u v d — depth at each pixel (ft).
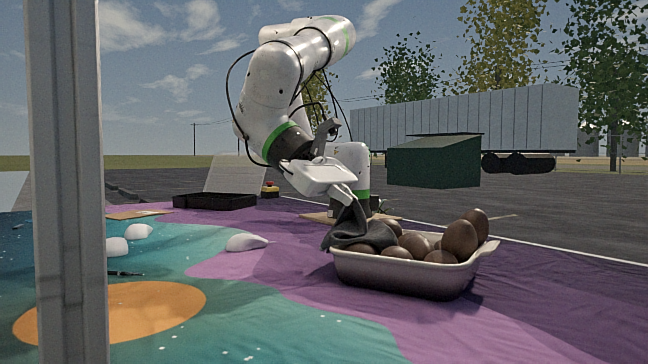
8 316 1.857
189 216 4.746
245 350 1.540
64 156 0.437
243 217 4.677
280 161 2.482
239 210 5.238
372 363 1.447
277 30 3.918
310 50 2.882
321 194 2.526
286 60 2.541
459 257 2.208
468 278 2.141
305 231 3.854
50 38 0.413
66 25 0.431
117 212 5.055
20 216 4.735
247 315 1.871
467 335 1.668
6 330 1.711
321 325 1.763
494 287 2.261
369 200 4.550
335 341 1.614
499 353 1.519
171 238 3.537
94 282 0.446
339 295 2.133
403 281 2.076
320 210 5.245
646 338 1.643
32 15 0.403
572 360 1.469
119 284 2.307
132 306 1.978
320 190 2.540
